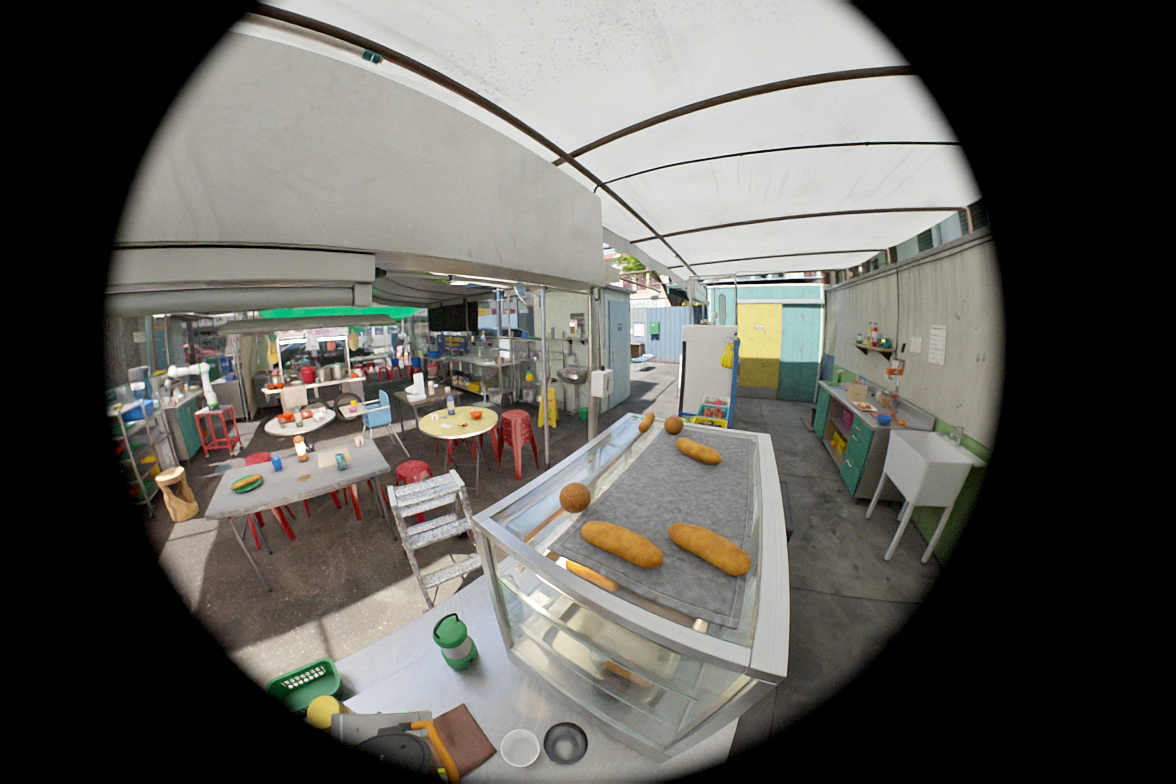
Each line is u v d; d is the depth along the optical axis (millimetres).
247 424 2934
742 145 800
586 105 700
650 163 1039
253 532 991
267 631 495
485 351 6227
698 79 531
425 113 304
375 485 1606
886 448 1127
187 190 98
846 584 705
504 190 450
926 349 1022
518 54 470
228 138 117
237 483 826
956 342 682
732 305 4834
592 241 709
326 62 170
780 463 2246
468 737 181
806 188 983
